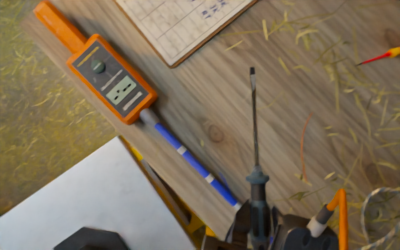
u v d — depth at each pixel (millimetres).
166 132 474
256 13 502
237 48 500
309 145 495
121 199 614
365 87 498
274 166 494
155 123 470
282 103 497
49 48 500
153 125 471
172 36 496
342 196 170
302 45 500
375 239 490
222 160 494
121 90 462
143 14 497
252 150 495
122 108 462
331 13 501
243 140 495
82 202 614
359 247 489
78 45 464
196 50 500
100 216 613
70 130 1355
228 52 500
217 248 277
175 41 495
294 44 501
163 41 495
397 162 494
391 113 497
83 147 1352
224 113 497
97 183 615
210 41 501
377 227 490
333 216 491
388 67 499
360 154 494
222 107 497
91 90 469
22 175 1348
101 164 616
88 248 588
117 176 616
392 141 495
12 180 1347
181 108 497
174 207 1025
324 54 500
